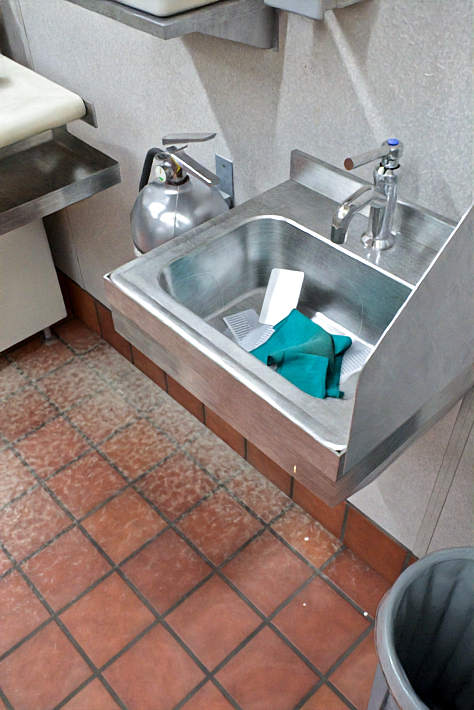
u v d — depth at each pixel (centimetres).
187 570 148.8
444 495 116.7
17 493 164.3
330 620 140.1
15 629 139.7
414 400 69.6
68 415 182.4
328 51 87.9
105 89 133.6
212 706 128.3
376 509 136.3
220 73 105.8
